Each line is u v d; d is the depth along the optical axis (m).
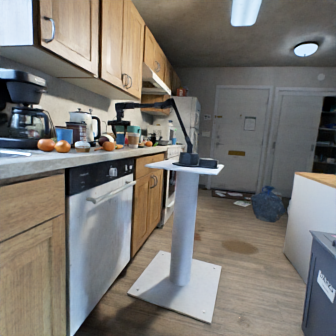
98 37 1.314
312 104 3.639
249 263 1.696
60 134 0.911
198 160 1.311
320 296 0.946
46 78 1.322
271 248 1.968
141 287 1.329
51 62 1.094
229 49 3.114
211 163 1.234
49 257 0.712
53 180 0.687
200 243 1.971
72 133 1.023
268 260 1.760
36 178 0.636
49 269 0.718
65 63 1.095
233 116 3.932
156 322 1.098
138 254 1.718
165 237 2.043
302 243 1.583
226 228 2.354
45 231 0.675
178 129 3.264
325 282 0.911
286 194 3.927
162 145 2.226
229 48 3.081
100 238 1.030
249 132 3.905
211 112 4.012
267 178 4.002
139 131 1.993
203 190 4.077
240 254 1.824
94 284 1.016
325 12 2.118
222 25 2.485
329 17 2.194
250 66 3.740
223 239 2.084
